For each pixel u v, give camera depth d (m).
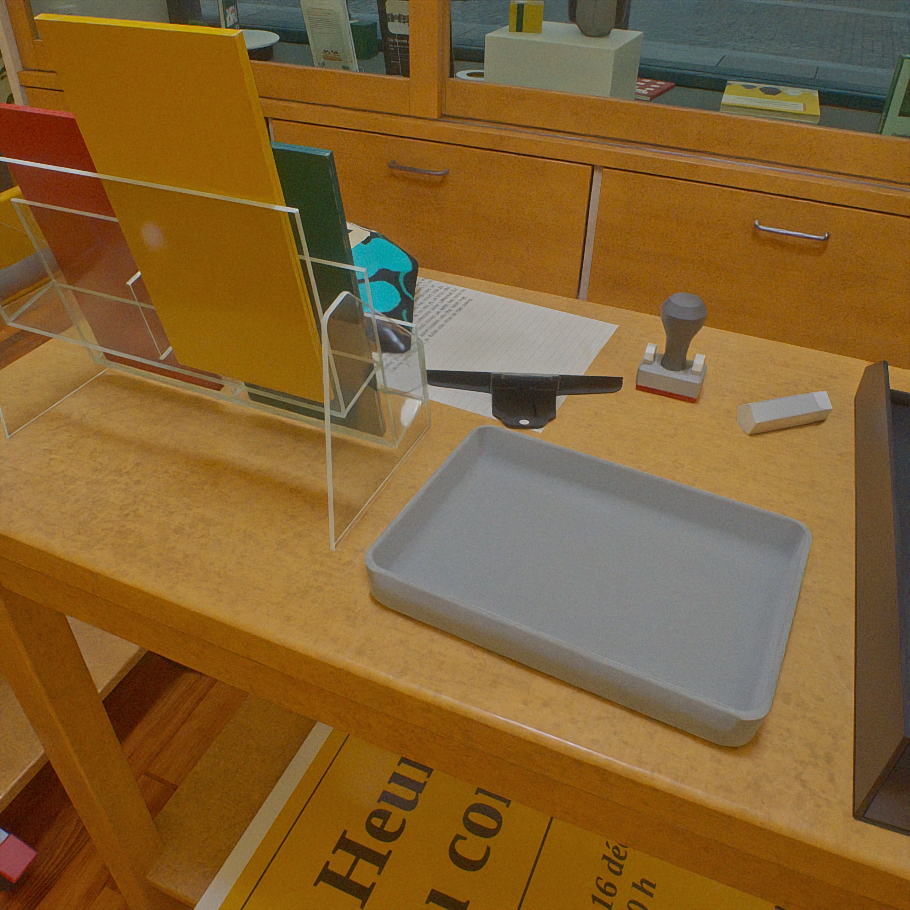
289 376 0.425
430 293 0.700
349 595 0.424
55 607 0.550
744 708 0.364
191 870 0.852
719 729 0.345
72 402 0.562
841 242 1.866
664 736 0.360
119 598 0.445
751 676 0.379
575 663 0.365
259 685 0.492
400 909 0.815
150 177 0.358
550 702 0.374
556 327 0.656
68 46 0.321
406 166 2.173
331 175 0.373
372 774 0.935
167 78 0.313
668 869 0.851
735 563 0.440
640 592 0.422
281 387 0.436
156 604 0.432
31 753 1.014
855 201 1.802
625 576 0.431
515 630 0.372
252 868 0.846
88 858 1.093
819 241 1.885
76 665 0.663
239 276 0.383
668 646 0.394
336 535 0.460
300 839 0.872
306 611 0.415
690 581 0.429
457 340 0.637
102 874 1.076
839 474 0.511
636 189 1.993
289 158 0.375
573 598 0.418
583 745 0.356
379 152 2.220
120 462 0.510
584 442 0.534
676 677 0.380
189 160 0.341
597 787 0.361
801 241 1.902
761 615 0.411
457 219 2.239
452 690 0.378
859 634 0.397
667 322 0.546
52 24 0.316
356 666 0.389
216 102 0.313
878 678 0.345
